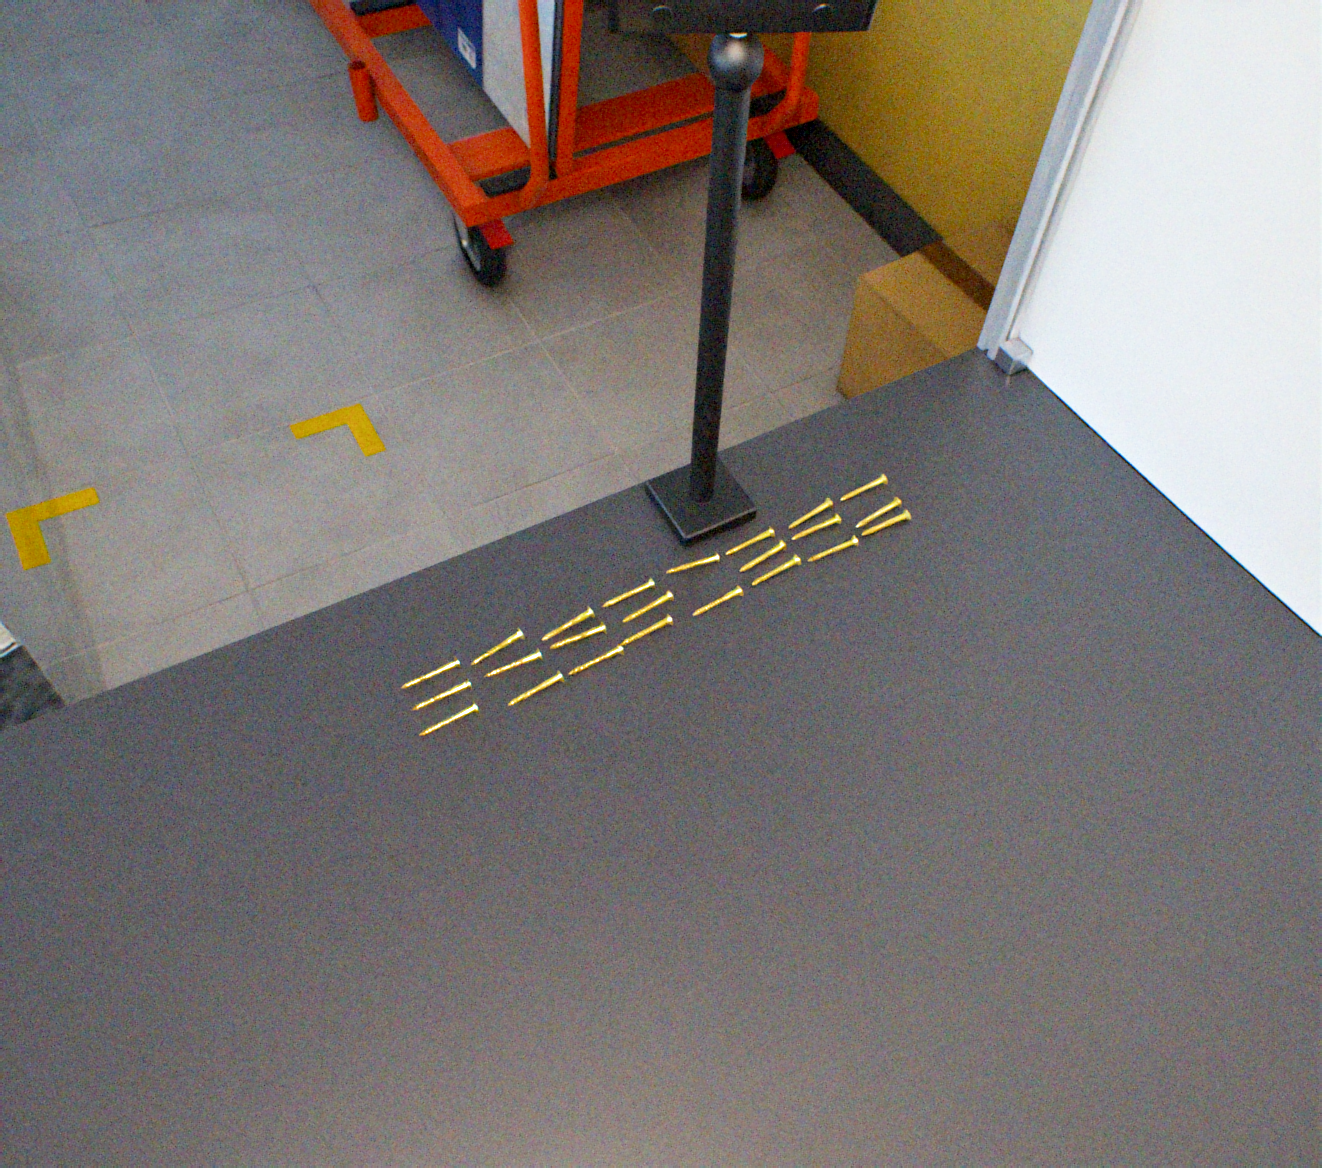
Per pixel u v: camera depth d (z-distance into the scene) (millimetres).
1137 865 682
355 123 2467
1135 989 641
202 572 1770
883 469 862
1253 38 678
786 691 744
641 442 1962
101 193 2290
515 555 803
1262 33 673
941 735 728
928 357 1792
